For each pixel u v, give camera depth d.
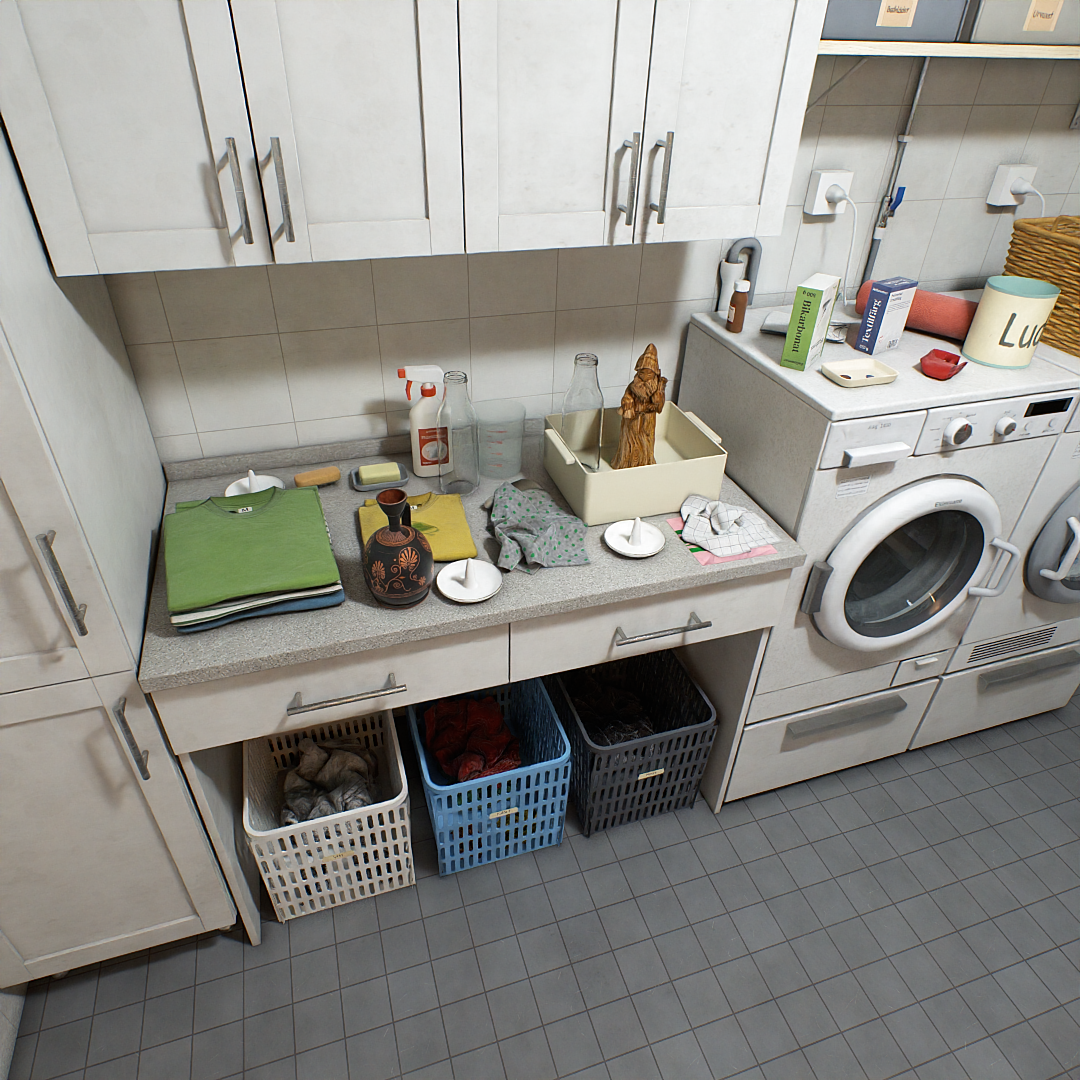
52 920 1.418
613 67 1.137
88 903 1.423
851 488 1.451
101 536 1.093
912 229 1.845
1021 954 1.715
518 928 1.735
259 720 1.286
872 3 1.282
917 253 1.889
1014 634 1.963
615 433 1.717
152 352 1.464
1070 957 1.712
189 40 0.965
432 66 1.057
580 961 1.678
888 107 1.648
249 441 1.625
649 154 1.219
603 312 1.713
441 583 1.327
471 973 1.651
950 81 1.659
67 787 1.249
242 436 1.614
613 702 2.107
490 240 1.217
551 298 1.655
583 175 1.213
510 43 1.078
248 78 1.000
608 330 1.743
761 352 1.551
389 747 1.965
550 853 1.893
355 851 1.652
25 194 1.008
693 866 1.873
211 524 1.353
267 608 1.247
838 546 1.520
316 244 1.140
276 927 1.723
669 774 2.095
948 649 1.905
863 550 1.495
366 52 1.031
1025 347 1.482
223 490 1.582
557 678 1.899
